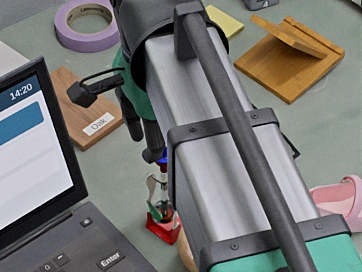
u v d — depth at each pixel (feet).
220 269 1.760
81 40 4.641
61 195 3.866
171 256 3.838
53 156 3.767
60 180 3.833
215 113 2.114
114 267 3.744
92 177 4.133
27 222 3.804
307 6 4.942
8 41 4.761
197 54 2.061
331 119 4.371
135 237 3.906
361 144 4.261
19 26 4.841
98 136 4.253
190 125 2.044
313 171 4.151
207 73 2.010
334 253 1.784
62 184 3.847
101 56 4.679
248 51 4.629
